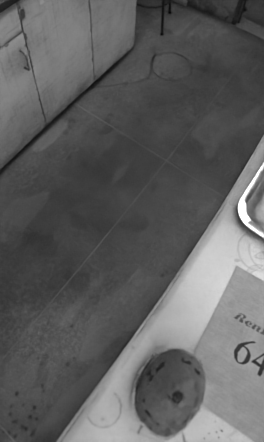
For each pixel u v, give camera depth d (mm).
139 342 563
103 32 1799
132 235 1586
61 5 1411
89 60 1836
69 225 1614
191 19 2499
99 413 500
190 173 1769
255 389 513
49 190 1718
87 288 1449
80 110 2006
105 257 1528
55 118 1974
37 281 1464
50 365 1269
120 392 517
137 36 2380
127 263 1512
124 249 1548
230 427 486
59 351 1300
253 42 2361
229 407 500
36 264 1507
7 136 1588
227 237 670
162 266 1502
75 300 1419
